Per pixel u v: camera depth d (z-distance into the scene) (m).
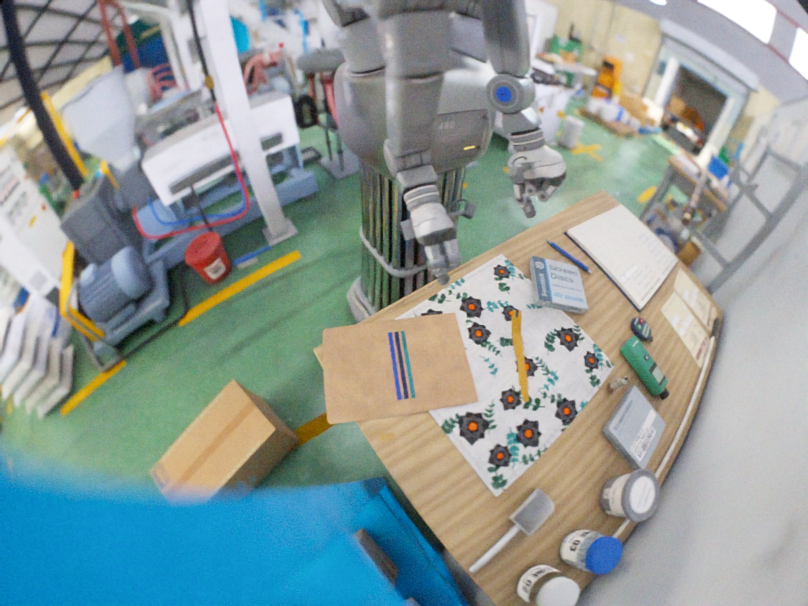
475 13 0.407
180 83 3.094
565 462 0.402
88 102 0.610
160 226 1.622
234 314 1.569
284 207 2.084
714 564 0.111
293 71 4.317
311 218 2.002
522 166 0.405
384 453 0.420
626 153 3.226
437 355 0.504
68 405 1.131
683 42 2.218
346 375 0.484
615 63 4.230
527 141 0.381
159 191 1.406
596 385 0.471
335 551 0.164
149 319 1.540
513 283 0.592
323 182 2.256
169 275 1.741
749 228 0.645
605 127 3.775
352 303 1.451
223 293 1.649
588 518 0.345
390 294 1.132
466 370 0.489
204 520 0.056
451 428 0.440
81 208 0.990
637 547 0.281
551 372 0.487
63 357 1.211
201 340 1.473
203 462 0.870
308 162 2.451
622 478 0.335
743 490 0.155
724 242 0.957
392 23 0.178
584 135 3.325
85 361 1.332
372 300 1.277
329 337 0.521
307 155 2.538
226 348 1.453
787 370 0.180
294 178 1.968
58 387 1.079
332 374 0.484
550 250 0.653
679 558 0.179
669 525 0.258
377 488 0.601
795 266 0.231
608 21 3.552
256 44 3.394
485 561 0.316
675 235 1.865
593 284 0.601
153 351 1.419
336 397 0.465
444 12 0.171
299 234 1.913
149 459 1.078
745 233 0.678
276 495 0.116
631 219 0.748
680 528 0.228
